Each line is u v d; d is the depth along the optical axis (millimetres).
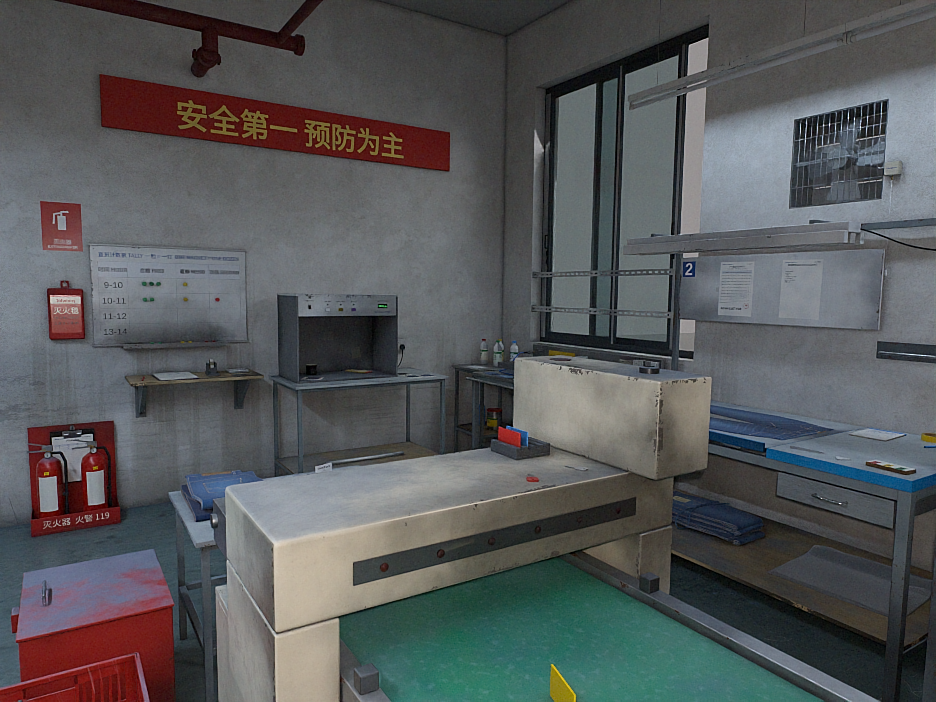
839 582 2702
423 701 1029
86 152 3797
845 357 3126
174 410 4185
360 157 4689
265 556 1016
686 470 1372
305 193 4520
